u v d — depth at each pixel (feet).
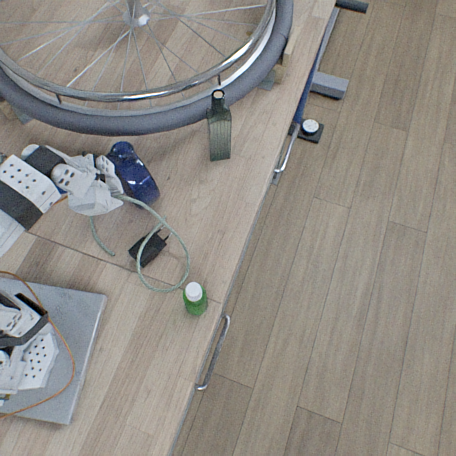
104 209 1.606
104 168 1.599
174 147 2.380
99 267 2.092
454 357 4.611
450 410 4.395
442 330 4.730
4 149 2.378
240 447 4.262
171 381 1.875
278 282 4.961
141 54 2.667
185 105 2.175
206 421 4.360
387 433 4.310
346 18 6.729
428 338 4.694
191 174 2.308
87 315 1.940
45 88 2.117
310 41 2.708
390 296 4.889
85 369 1.861
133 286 2.052
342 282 4.959
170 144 2.389
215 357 2.304
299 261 5.067
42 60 2.649
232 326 4.755
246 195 2.254
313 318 4.788
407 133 5.821
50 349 1.831
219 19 2.791
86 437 1.785
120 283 2.058
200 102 2.173
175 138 2.405
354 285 4.944
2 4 2.855
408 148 5.720
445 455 4.227
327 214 5.320
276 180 5.508
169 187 2.275
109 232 2.169
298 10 2.823
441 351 4.637
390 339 4.691
